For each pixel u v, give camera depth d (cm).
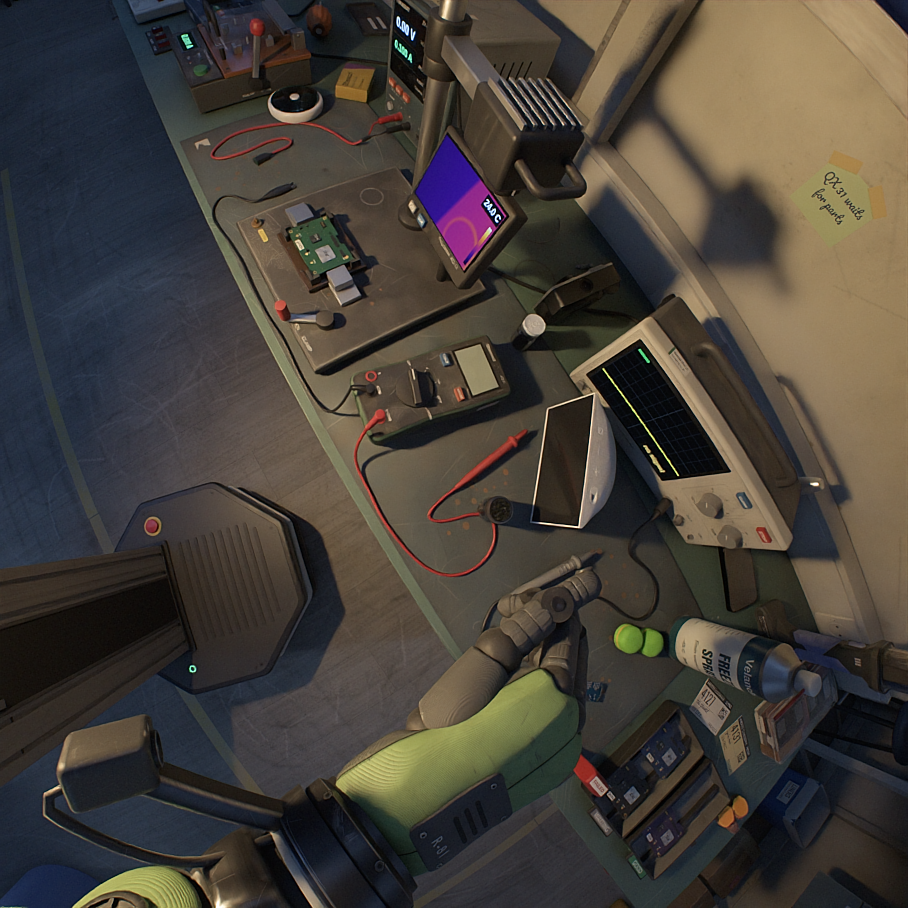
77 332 103.2
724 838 39.0
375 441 38.0
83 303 105.3
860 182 25.5
